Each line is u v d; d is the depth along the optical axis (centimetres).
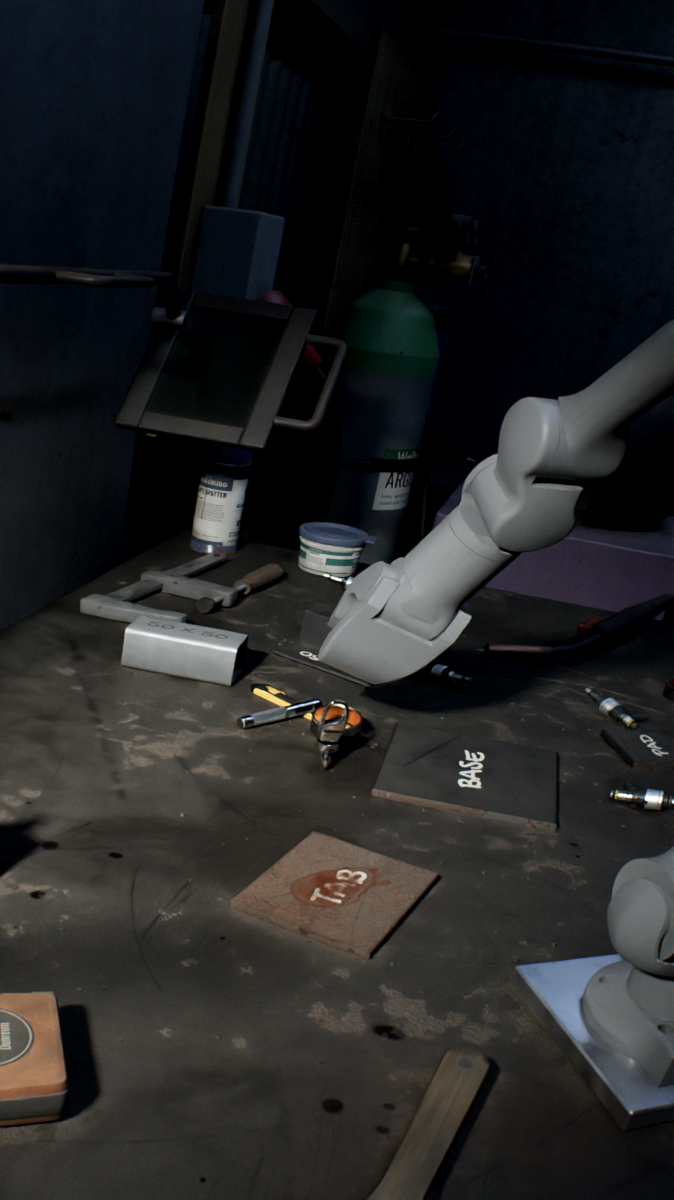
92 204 126.2
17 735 91.8
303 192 246.5
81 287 129.9
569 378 313.3
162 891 72.7
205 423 125.6
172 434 126.0
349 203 235.4
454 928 73.2
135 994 61.9
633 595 181.1
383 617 90.5
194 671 108.3
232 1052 58.2
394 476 196.8
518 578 184.6
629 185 292.3
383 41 224.0
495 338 314.4
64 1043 56.9
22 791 82.9
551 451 75.2
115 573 139.0
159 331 130.7
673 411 183.6
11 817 78.9
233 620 128.0
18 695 99.6
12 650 109.7
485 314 312.8
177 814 83.1
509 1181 51.2
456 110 296.0
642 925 57.1
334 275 240.8
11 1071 50.0
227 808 85.1
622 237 297.3
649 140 287.2
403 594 89.2
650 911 57.0
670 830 91.3
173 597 133.0
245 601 135.4
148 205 140.9
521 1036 62.8
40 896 70.0
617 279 301.3
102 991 61.7
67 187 119.3
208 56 145.5
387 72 234.6
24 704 97.9
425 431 270.2
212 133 152.4
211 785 88.4
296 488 222.9
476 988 66.9
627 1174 52.4
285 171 227.3
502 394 319.2
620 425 72.6
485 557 84.3
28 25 101.3
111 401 147.9
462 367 319.3
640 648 139.2
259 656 118.0
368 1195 49.3
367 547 200.6
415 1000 65.0
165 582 133.7
